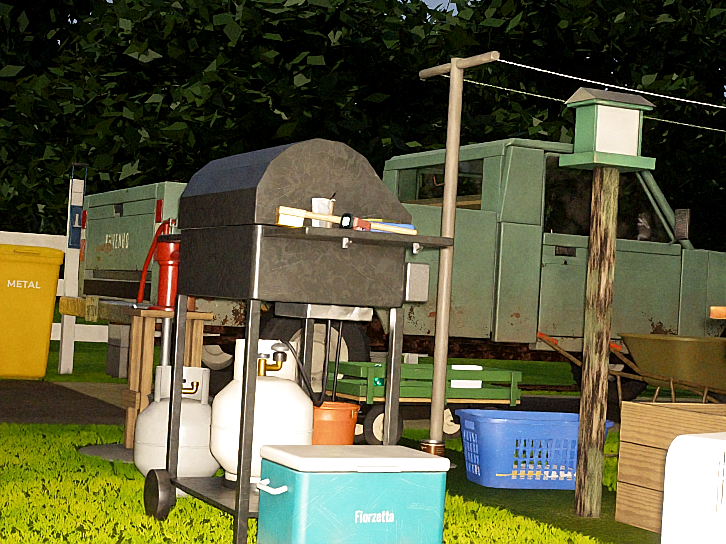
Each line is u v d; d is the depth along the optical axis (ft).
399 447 12.048
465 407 23.176
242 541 11.860
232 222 12.382
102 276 28.943
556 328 28.132
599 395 15.641
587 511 15.588
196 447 15.228
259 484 11.318
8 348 31.430
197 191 13.417
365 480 11.088
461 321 27.164
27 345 31.622
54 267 31.760
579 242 28.353
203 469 15.311
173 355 13.779
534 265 27.880
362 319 13.058
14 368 31.529
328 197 12.162
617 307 28.780
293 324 25.686
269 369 13.506
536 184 27.997
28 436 20.147
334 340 26.249
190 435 15.205
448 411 23.284
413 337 27.912
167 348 19.239
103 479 16.190
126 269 26.509
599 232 15.644
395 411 12.484
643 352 24.412
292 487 10.951
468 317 27.231
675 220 29.083
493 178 28.091
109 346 34.391
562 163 15.861
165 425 15.184
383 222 11.908
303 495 10.870
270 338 25.492
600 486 15.661
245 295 12.001
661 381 24.289
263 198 11.898
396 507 11.211
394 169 32.357
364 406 21.931
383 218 12.397
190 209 13.520
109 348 34.379
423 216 26.775
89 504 14.354
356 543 11.059
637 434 15.172
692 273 29.612
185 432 15.185
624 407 15.420
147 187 25.492
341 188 12.215
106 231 28.047
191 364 19.092
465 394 21.974
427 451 18.685
